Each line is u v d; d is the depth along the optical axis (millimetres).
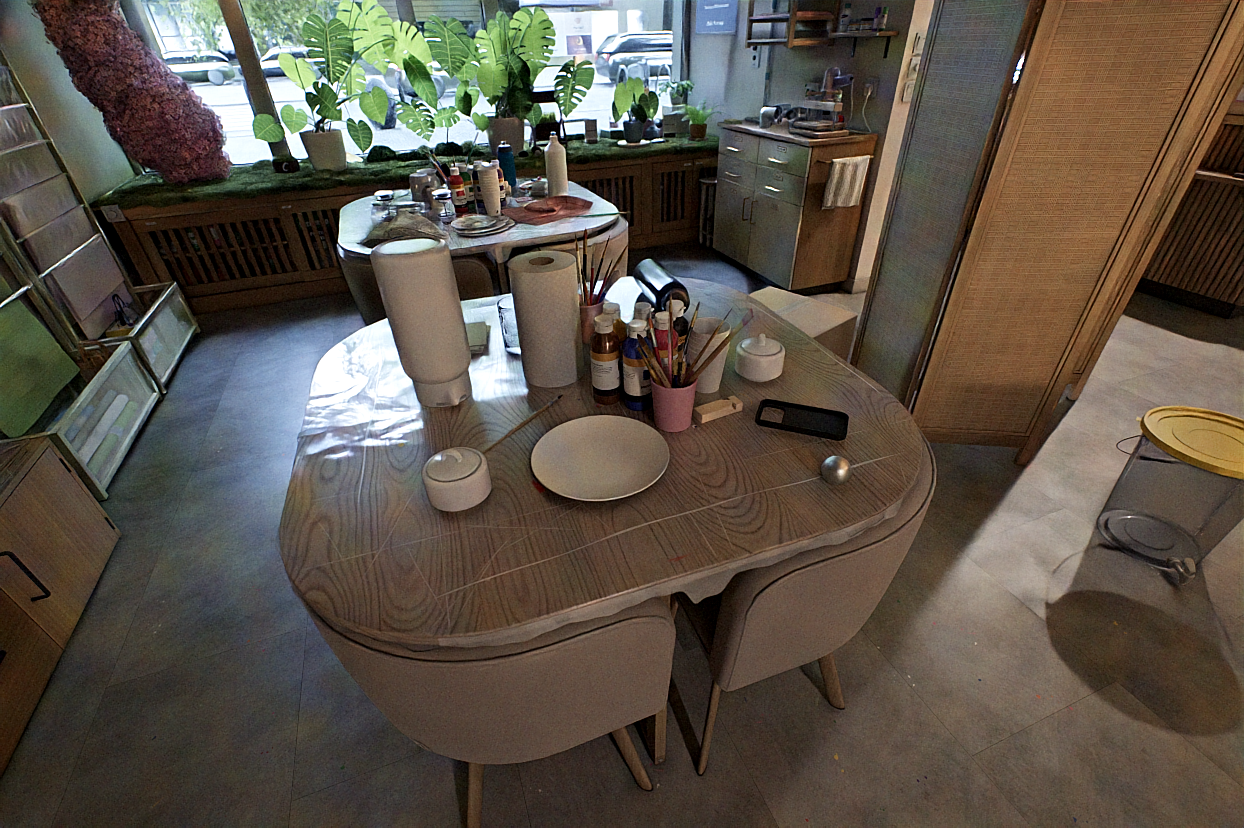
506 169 2566
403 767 1237
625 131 3977
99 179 3182
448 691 687
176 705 1369
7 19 2700
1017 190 1539
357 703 1360
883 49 2799
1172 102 1384
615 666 745
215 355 2945
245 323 3281
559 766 1229
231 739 1298
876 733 1268
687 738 1270
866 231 3184
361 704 1358
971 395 1905
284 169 3555
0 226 2111
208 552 1785
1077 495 1887
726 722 1297
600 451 909
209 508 1958
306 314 3366
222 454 2218
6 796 1212
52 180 2493
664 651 774
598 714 816
